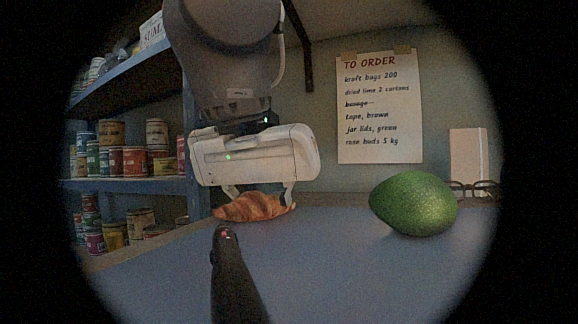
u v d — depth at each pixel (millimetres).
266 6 168
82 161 806
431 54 440
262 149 265
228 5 151
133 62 492
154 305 105
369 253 166
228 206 275
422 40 445
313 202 408
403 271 131
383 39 481
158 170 574
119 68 521
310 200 432
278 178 273
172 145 772
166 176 575
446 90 434
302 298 113
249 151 272
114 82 606
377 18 435
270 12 175
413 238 187
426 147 460
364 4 390
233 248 143
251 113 236
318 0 384
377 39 486
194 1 144
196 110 415
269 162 267
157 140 661
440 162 449
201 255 177
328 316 96
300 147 242
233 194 323
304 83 566
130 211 678
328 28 483
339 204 377
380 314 93
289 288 124
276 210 292
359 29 484
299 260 162
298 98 575
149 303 106
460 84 419
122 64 515
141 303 105
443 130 443
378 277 128
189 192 424
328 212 316
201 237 225
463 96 419
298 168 259
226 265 116
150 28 522
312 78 550
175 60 531
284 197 294
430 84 447
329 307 103
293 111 582
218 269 113
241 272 108
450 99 432
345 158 530
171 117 769
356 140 517
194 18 152
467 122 420
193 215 423
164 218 811
